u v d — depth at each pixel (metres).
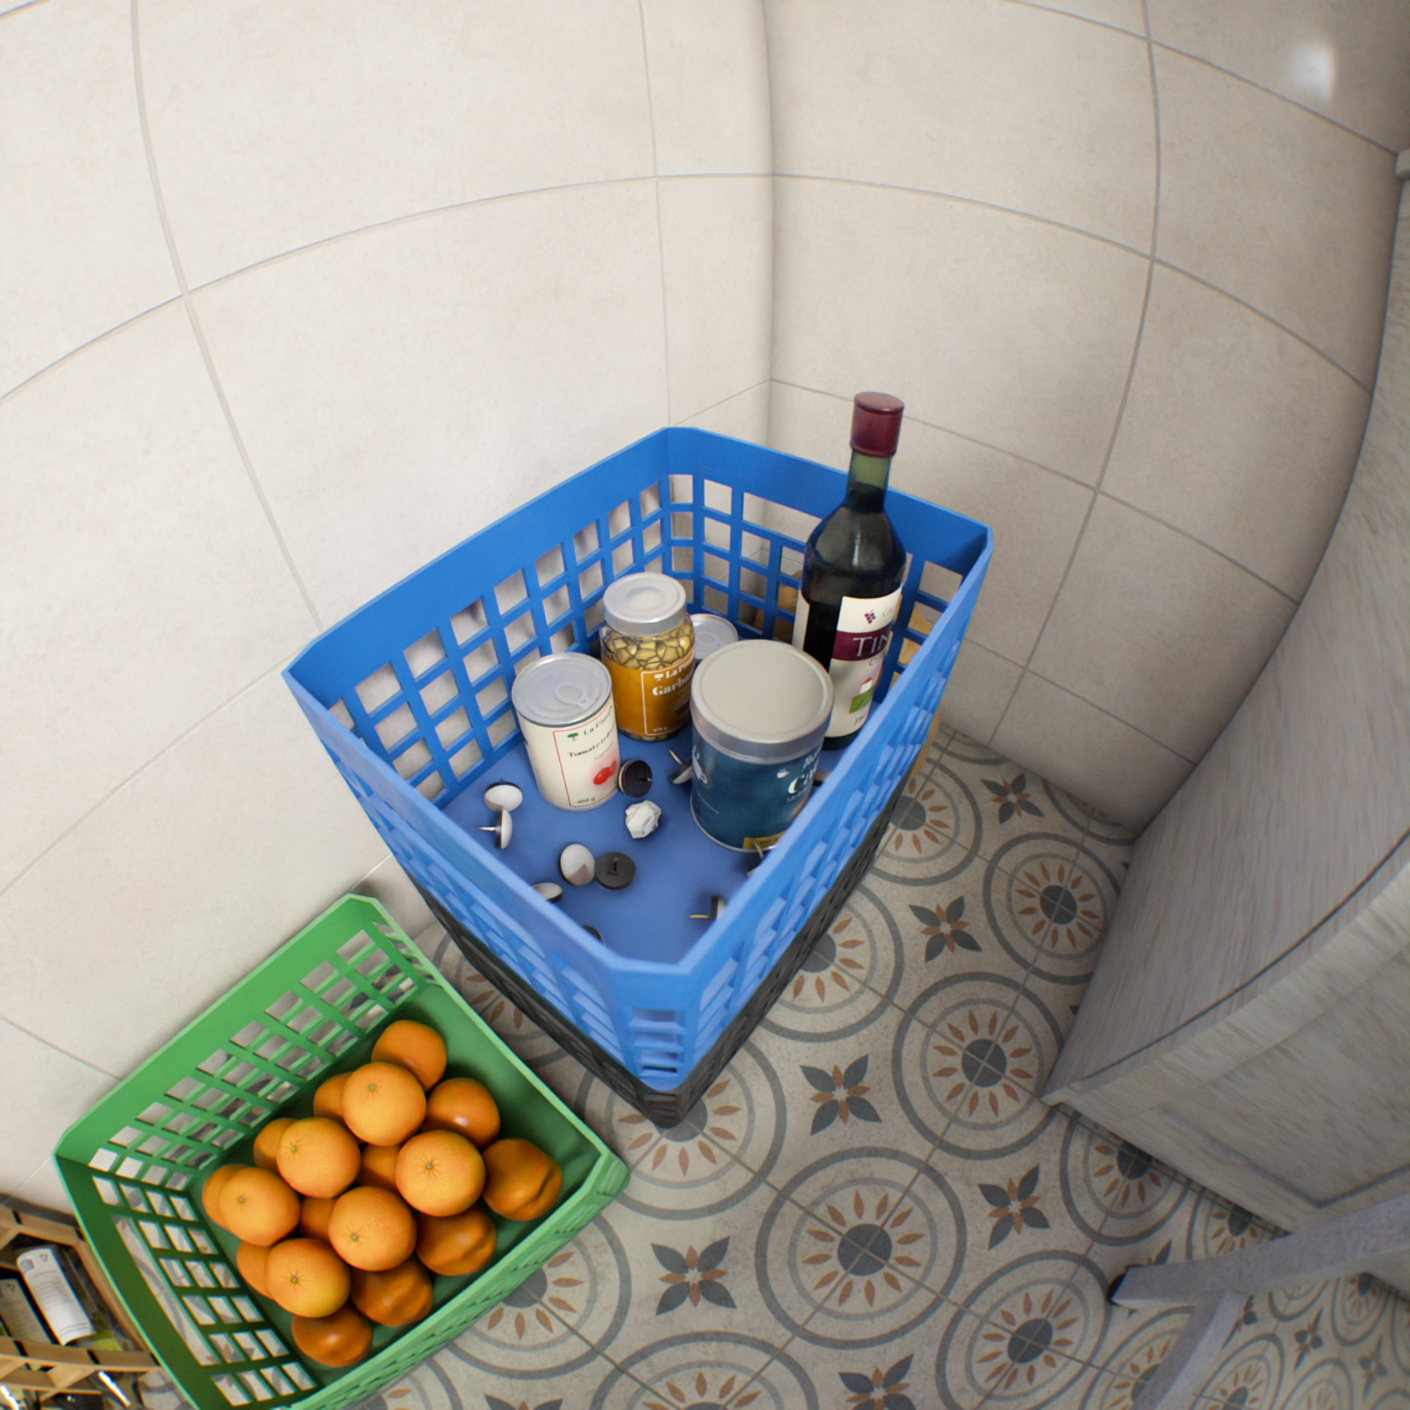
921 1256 0.433
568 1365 0.401
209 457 0.316
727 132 0.446
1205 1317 0.176
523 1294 0.450
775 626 0.689
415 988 0.644
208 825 0.431
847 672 0.476
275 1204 0.413
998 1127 0.501
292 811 0.491
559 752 0.477
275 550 0.380
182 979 0.464
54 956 0.354
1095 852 0.683
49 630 0.282
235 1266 0.445
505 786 0.520
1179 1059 0.316
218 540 0.346
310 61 0.204
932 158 0.403
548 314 0.441
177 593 0.340
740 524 0.566
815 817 0.272
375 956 0.664
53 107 0.112
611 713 0.484
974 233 0.433
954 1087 0.538
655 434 0.528
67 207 0.167
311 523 0.391
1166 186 0.258
